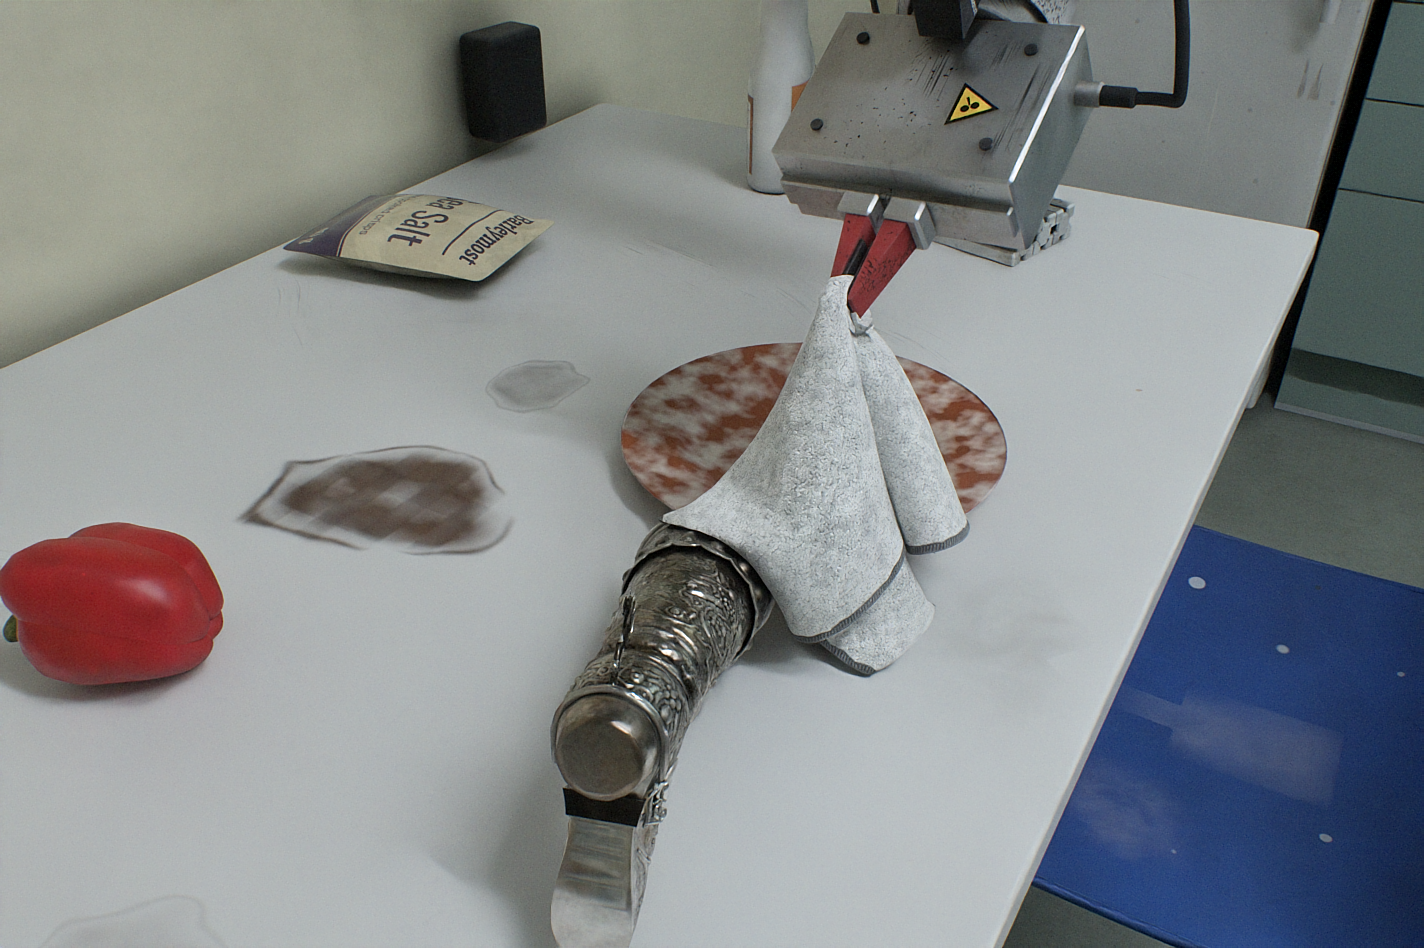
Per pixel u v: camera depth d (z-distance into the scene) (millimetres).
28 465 739
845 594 549
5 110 812
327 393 812
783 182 580
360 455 747
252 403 801
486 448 753
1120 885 792
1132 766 903
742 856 492
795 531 535
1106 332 881
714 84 1595
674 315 908
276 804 516
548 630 609
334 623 614
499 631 609
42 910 472
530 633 607
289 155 1028
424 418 784
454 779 527
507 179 1156
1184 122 1971
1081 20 1980
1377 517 1939
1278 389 2287
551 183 1146
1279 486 2015
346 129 1074
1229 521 1932
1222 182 1984
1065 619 614
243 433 770
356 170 1097
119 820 509
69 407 798
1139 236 1031
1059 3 564
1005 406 793
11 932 464
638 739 411
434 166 1183
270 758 538
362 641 603
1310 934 766
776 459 547
